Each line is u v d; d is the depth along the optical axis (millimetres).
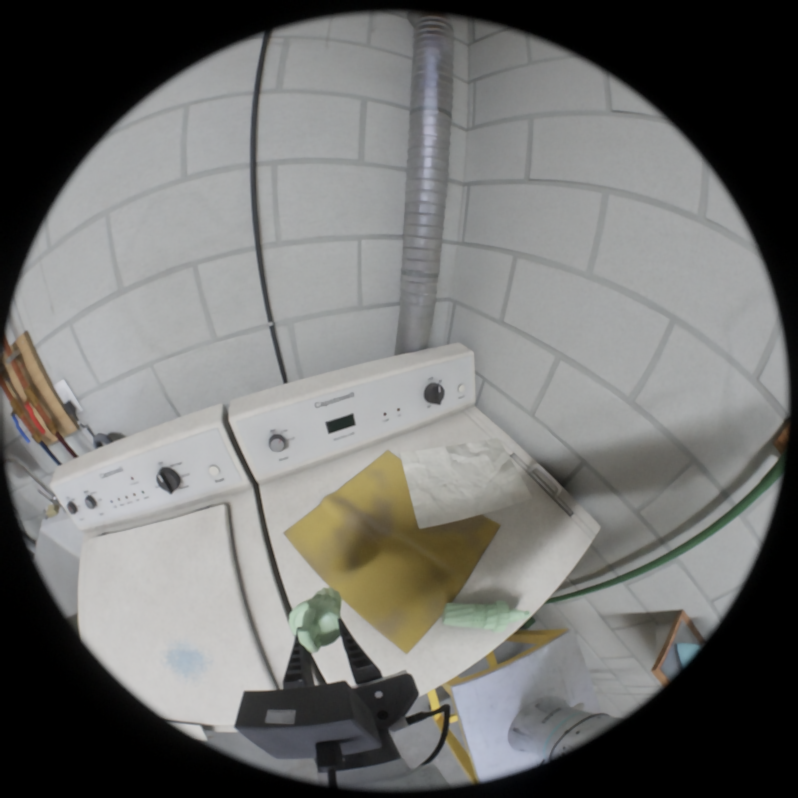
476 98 268
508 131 288
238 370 541
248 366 551
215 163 224
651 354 271
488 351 677
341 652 239
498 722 136
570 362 450
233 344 496
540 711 122
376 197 441
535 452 609
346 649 132
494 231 493
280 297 495
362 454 586
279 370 608
